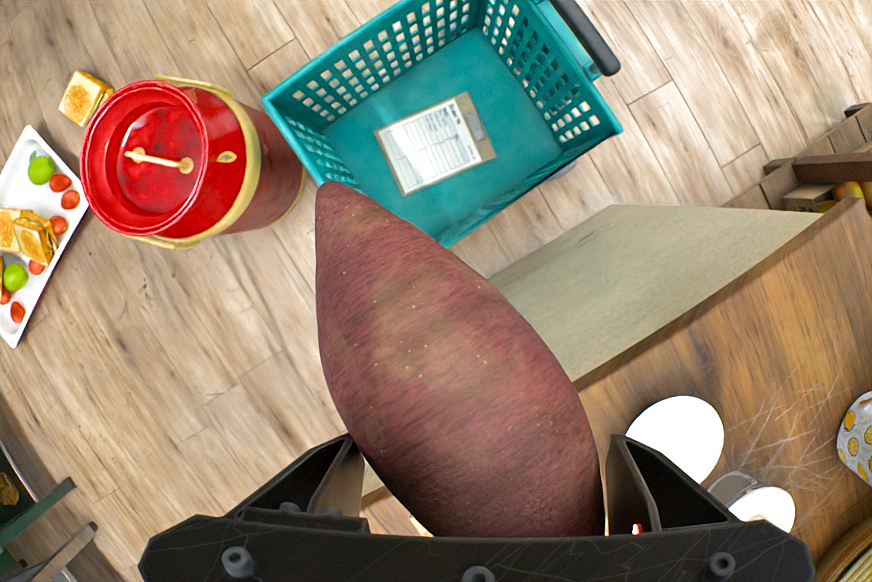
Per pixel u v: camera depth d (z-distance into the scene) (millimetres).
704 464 387
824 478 412
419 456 126
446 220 1139
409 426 128
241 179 837
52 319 1269
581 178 1175
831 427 403
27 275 1229
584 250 914
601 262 777
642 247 721
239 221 930
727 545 74
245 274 1232
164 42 1148
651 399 402
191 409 1291
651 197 1176
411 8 763
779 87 1117
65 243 1167
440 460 124
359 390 137
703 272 507
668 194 1173
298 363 1261
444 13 874
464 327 132
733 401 401
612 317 550
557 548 79
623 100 1145
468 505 124
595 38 663
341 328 143
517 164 1116
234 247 1222
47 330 1275
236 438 1299
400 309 136
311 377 1266
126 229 741
